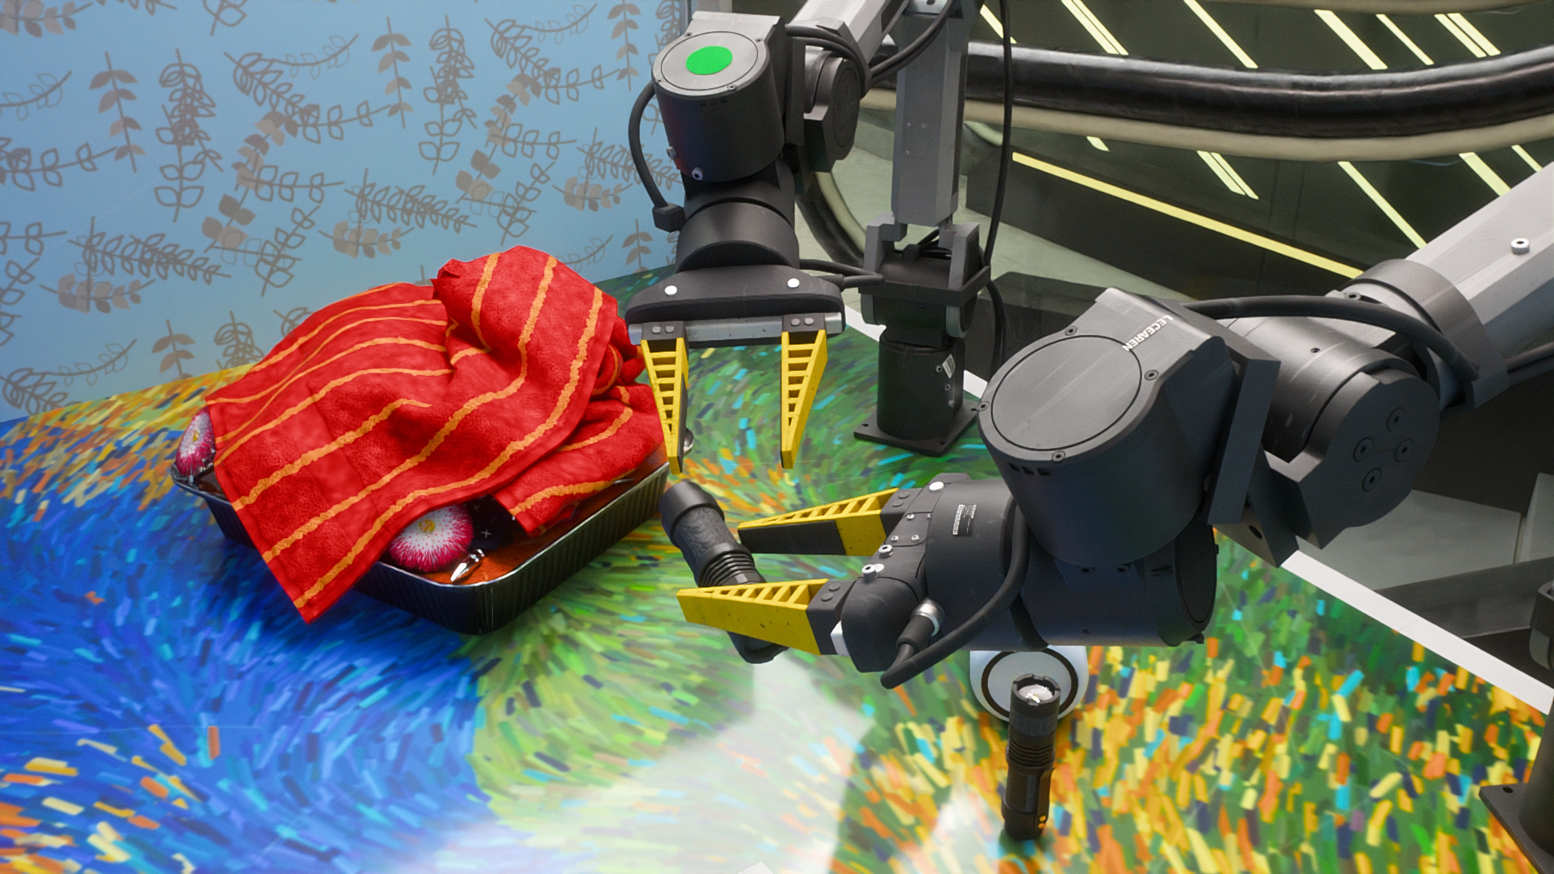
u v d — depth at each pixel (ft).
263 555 3.104
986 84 6.151
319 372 3.293
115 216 4.005
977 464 3.782
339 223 4.373
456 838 2.566
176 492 3.684
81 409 4.115
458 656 3.049
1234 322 1.655
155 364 4.227
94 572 3.352
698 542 1.976
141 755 2.774
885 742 2.790
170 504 3.630
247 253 4.252
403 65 4.294
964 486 1.701
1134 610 1.541
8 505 3.632
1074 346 1.483
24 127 3.793
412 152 4.415
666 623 3.151
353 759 2.758
